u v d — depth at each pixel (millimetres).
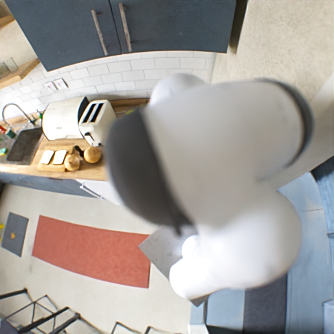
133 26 380
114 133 96
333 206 1215
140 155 86
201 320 1025
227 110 87
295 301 943
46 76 816
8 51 575
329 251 1110
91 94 1008
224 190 94
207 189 92
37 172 886
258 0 224
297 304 919
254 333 862
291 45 179
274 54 237
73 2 280
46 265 1325
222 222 103
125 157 88
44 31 346
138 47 452
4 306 981
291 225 85
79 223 1578
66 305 1108
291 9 145
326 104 131
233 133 85
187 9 321
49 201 1723
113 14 337
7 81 594
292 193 1541
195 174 89
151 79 895
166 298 1170
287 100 94
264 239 84
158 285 1240
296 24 149
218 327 964
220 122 86
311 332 709
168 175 89
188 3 304
